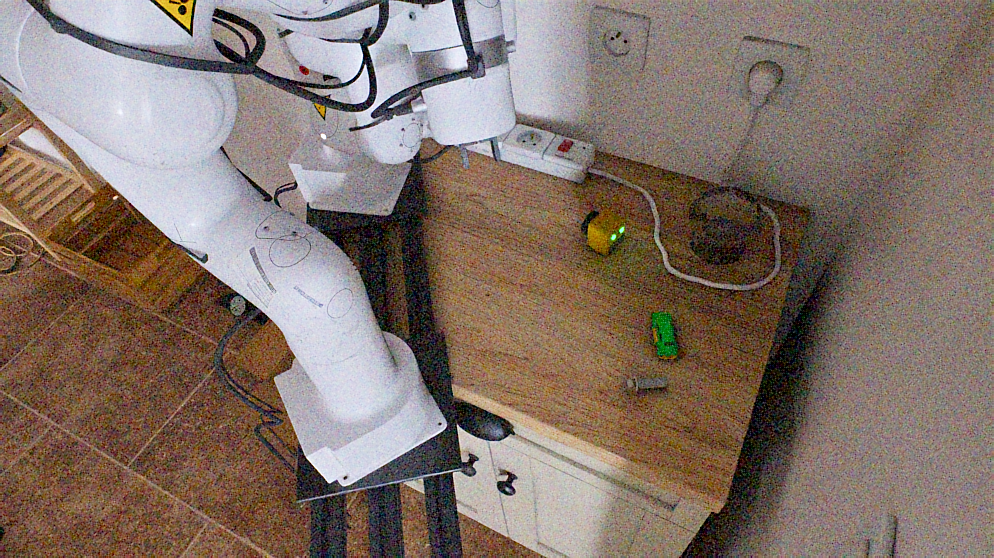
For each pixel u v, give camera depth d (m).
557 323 0.786
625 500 0.828
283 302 0.457
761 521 0.729
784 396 0.892
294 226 0.481
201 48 0.301
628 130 0.930
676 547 0.871
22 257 2.107
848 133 0.772
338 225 0.866
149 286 1.826
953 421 0.332
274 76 0.332
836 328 0.712
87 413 1.718
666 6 0.758
